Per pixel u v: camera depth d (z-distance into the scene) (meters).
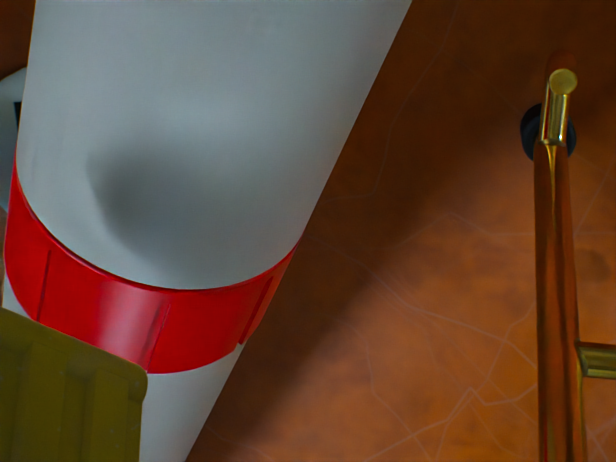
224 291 0.116
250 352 0.171
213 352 0.126
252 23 0.090
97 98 0.099
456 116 0.158
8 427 0.084
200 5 0.089
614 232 0.160
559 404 0.104
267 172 0.104
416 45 0.157
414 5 0.155
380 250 0.165
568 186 0.137
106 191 0.106
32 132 0.110
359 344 0.169
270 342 0.170
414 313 0.167
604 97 0.155
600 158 0.157
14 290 0.125
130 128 0.099
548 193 0.134
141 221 0.107
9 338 0.087
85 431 0.088
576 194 0.159
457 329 0.166
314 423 0.173
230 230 0.109
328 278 0.167
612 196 0.159
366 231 0.164
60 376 0.088
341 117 0.104
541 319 0.115
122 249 0.110
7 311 0.088
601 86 0.155
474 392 0.169
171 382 0.128
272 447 0.175
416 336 0.167
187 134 0.098
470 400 0.169
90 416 0.089
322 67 0.095
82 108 0.101
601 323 0.164
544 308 0.116
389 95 0.159
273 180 0.105
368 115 0.160
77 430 0.088
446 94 0.158
